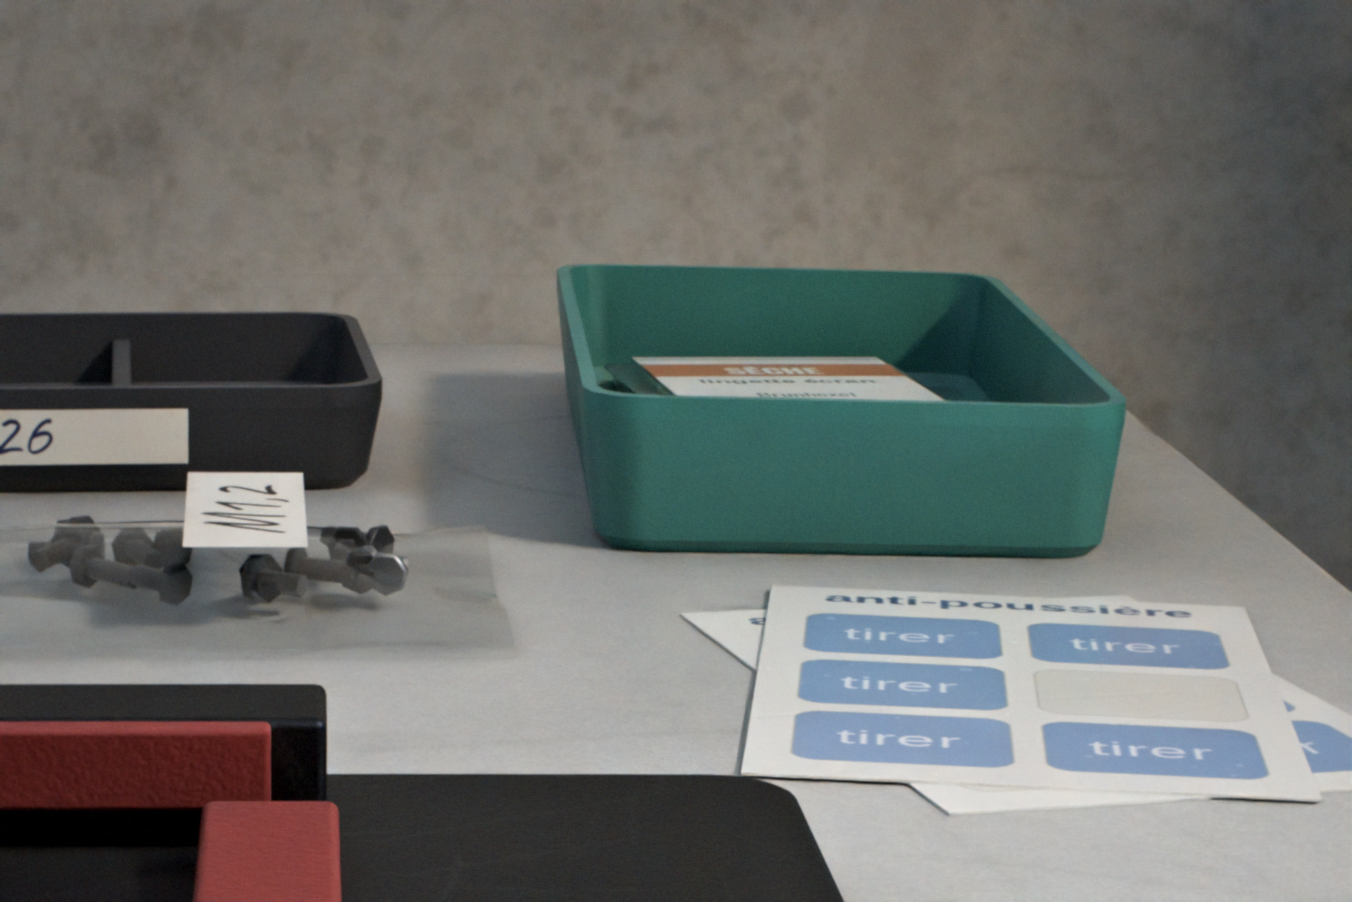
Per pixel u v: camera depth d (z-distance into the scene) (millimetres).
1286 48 671
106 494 524
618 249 670
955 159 671
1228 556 506
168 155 656
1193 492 550
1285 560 505
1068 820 376
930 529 496
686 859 324
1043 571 492
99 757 316
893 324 617
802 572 486
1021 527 496
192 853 321
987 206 674
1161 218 678
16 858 318
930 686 425
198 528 444
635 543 495
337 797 339
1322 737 410
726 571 485
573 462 557
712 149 666
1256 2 668
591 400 489
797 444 489
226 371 590
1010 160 672
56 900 306
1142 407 689
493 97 659
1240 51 670
